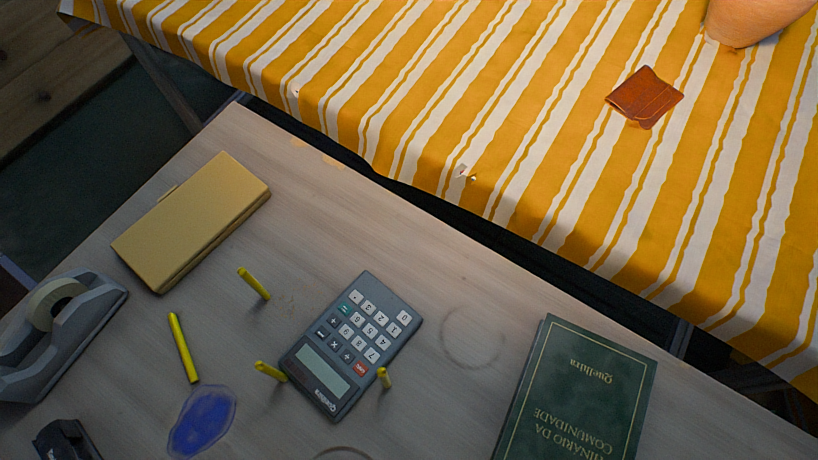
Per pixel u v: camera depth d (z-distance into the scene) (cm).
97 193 149.6
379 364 48.5
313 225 57.7
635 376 45.4
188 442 46.7
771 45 74.5
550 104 70.2
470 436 46.2
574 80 72.3
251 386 49.0
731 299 55.5
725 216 60.7
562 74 72.9
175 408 48.2
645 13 78.6
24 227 144.5
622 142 66.4
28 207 147.9
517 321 51.4
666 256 58.2
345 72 74.4
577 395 44.7
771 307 55.0
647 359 46.1
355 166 151.5
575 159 65.5
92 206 147.3
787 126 67.1
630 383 45.1
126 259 53.7
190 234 55.0
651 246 59.0
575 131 67.7
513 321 51.4
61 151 157.8
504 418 46.9
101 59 159.6
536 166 64.9
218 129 65.1
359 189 59.9
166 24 80.7
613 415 43.8
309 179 60.8
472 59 74.9
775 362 56.4
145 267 53.2
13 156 156.3
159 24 81.3
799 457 44.6
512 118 69.2
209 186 58.0
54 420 45.5
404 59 75.3
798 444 45.1
